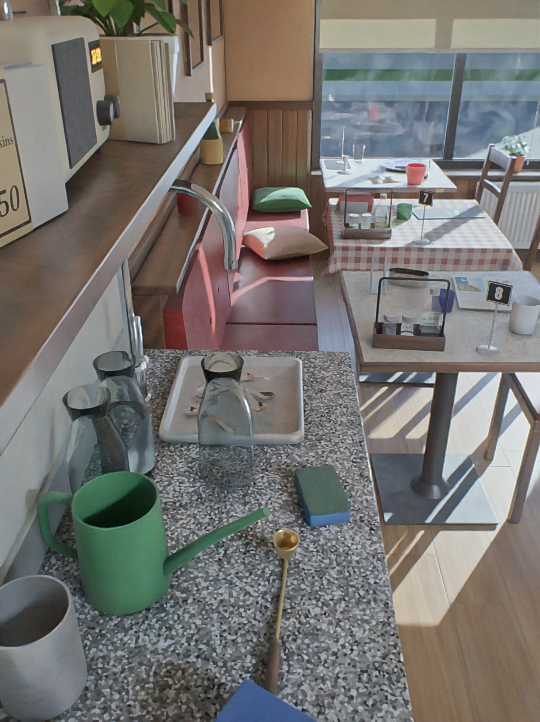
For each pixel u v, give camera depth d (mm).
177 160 814
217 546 969
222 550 962
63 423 1054
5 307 413
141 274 1590
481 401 2965
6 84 492
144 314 1563
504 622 1916
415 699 1706
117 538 799
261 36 3907
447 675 1766
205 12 3001
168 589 898
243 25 3880
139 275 1584
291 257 3271
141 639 828
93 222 570
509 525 2268
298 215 3960
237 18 3863
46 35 567
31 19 622
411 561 2124
